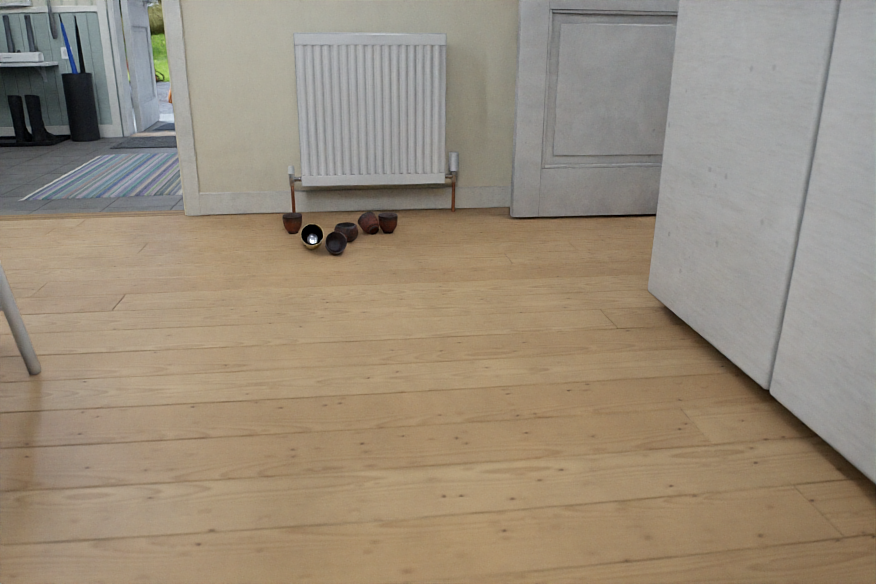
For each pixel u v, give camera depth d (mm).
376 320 1834
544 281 2134
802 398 1265
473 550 1011
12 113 4720
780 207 1310
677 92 1703
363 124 2764
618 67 2693
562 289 2067
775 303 1339
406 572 968
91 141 4977
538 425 1341
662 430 1324
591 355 1639
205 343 1689
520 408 1403
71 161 4169
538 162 2776
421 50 2694
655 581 951
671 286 1782
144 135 5234
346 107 2732
